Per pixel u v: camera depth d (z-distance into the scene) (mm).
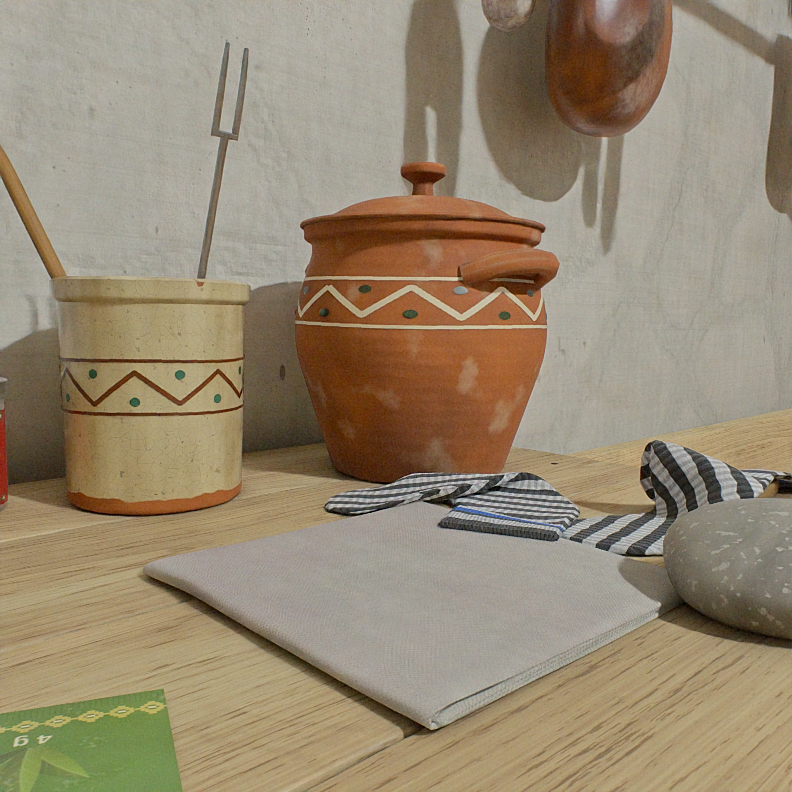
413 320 548
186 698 265
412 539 432
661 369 1306
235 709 258
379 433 581
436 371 555
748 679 286
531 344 589
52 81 585
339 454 618
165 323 482
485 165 939
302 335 605
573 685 279
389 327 550
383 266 557
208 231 483
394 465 589
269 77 715
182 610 342
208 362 501
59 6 583
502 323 565
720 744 242
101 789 207
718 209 1406
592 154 1101
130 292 470
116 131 620
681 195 1302
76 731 236
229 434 525
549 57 872
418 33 846
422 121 861
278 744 238
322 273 590
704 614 336
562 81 868
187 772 223
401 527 456
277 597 337
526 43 972
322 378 594
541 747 239
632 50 860
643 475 528
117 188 625
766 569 317
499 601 340
